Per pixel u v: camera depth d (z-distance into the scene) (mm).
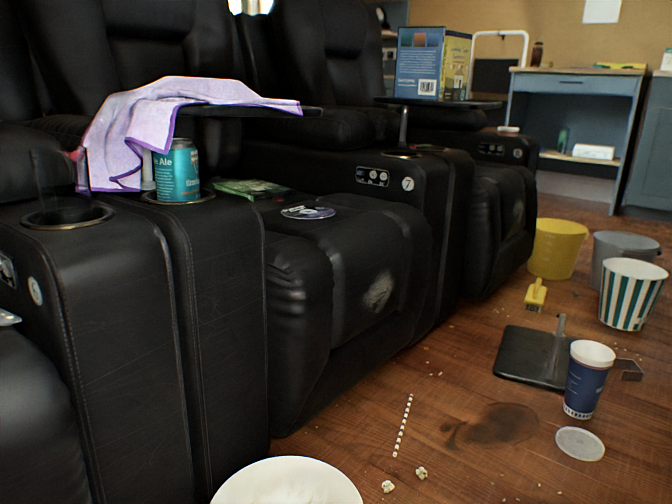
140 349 608
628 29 2907
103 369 572
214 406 743
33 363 490
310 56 1671
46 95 1160
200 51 1330
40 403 475
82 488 531
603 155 2916
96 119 764
